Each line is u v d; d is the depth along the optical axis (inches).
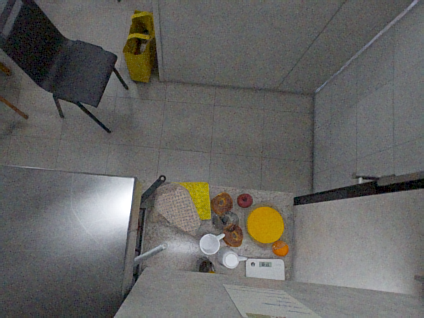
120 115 82.10
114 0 88.19
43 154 80.38
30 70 59.23
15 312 9.47
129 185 12.41
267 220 40.30
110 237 11.70
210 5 53.28
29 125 81.83
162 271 18.72
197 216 40.17
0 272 9.29
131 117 81.97
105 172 79.47
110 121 81.82
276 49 64.21
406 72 49.77
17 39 54.25
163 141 80.73
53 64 64.65
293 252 40.60
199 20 57.36
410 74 48.88
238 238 40.66
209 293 13.81
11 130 81.62
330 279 30.72
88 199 11.27
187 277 17.44
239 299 12.96
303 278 36.84
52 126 81.72
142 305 10.84
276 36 60.01
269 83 79.17
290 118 81.59
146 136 81.02
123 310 10.03
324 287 18.38
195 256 41.10
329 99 73.82
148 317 9.56
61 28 86.76
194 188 41.39
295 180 78.66
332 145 70.13
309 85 77.81
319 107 78.78
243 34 60.27
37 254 9.99
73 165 79.81
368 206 25.84
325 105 75.57
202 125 81.42
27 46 56.87
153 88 83.37
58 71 65.15
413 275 20.75
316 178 76.62
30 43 57.36
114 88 83.47
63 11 87.67
